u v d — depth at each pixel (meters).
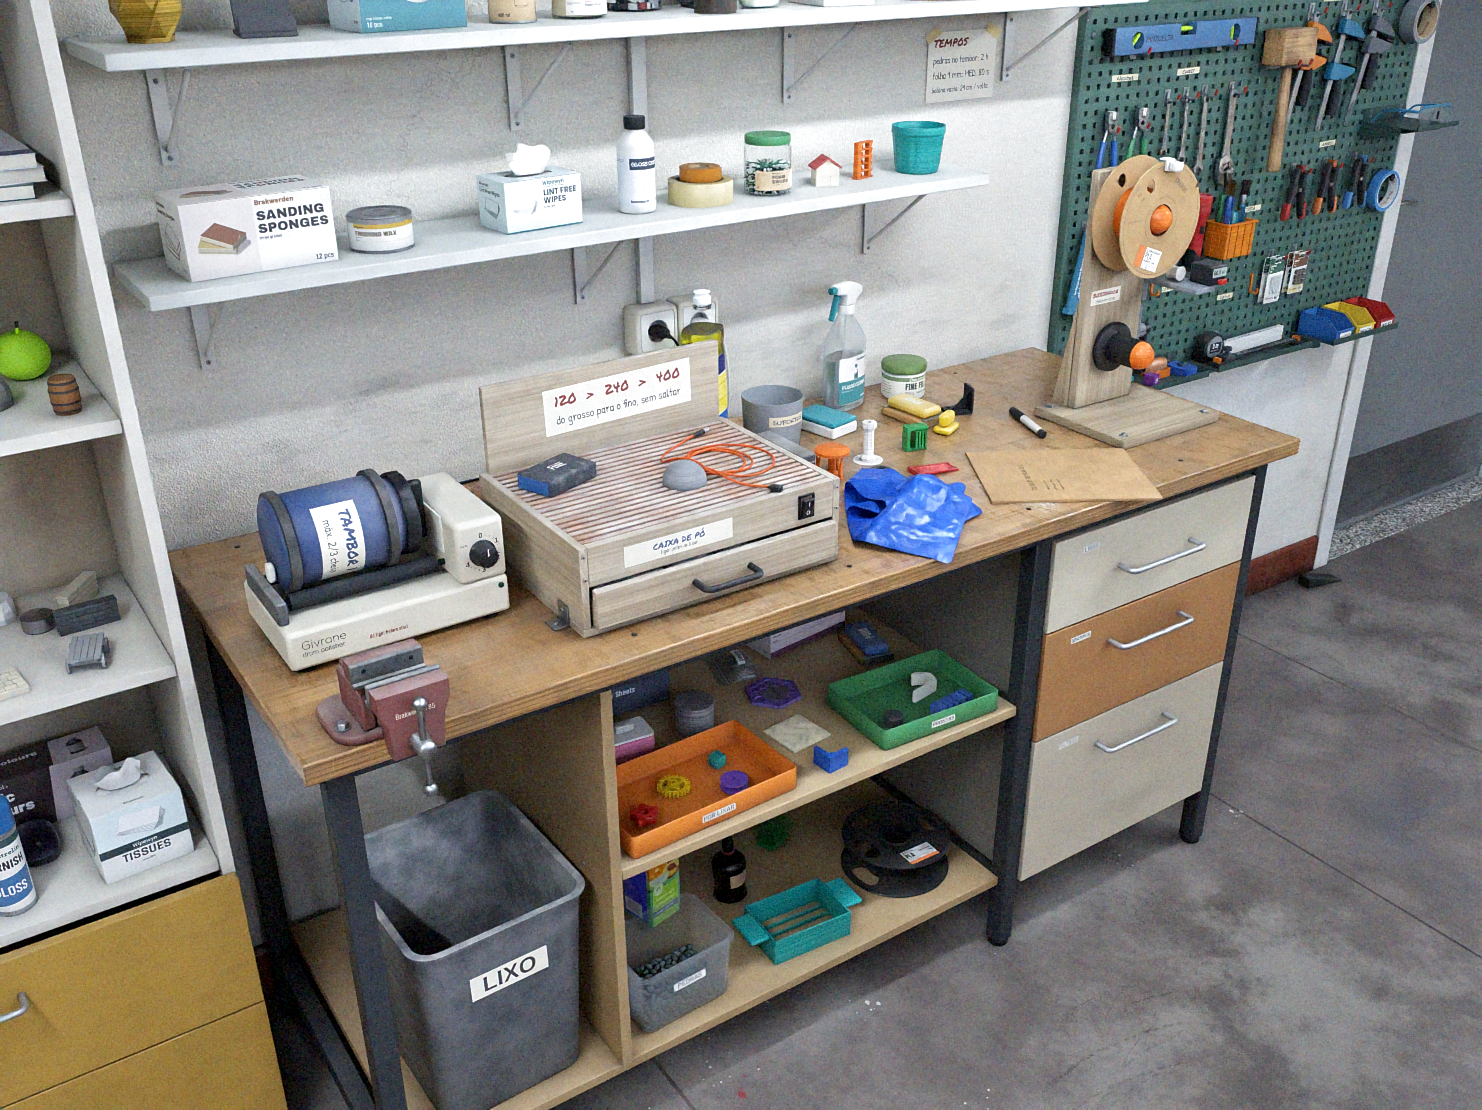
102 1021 1.878
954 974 2.492
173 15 1.665
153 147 1.848
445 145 2.073
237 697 2.122
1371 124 3.277
